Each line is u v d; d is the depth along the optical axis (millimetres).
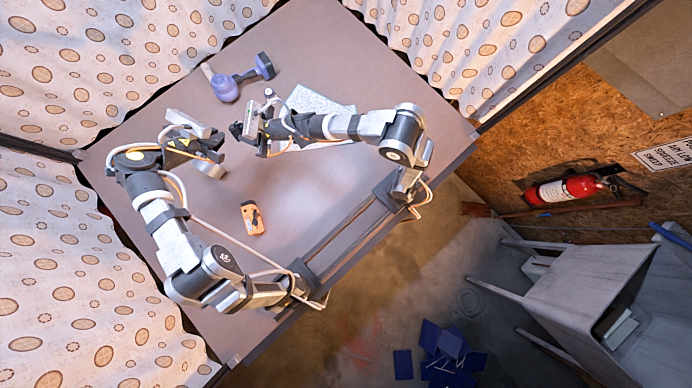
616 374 807
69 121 756
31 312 459
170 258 345
